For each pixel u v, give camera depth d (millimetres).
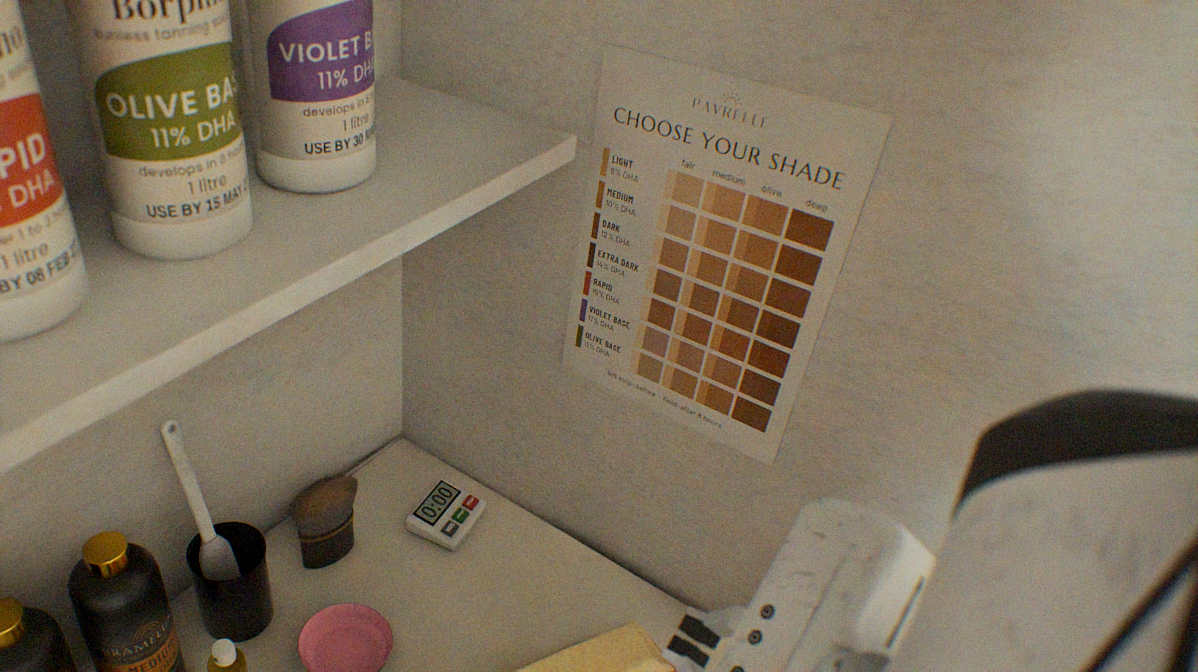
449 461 1046
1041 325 560
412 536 934
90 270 532
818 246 628
